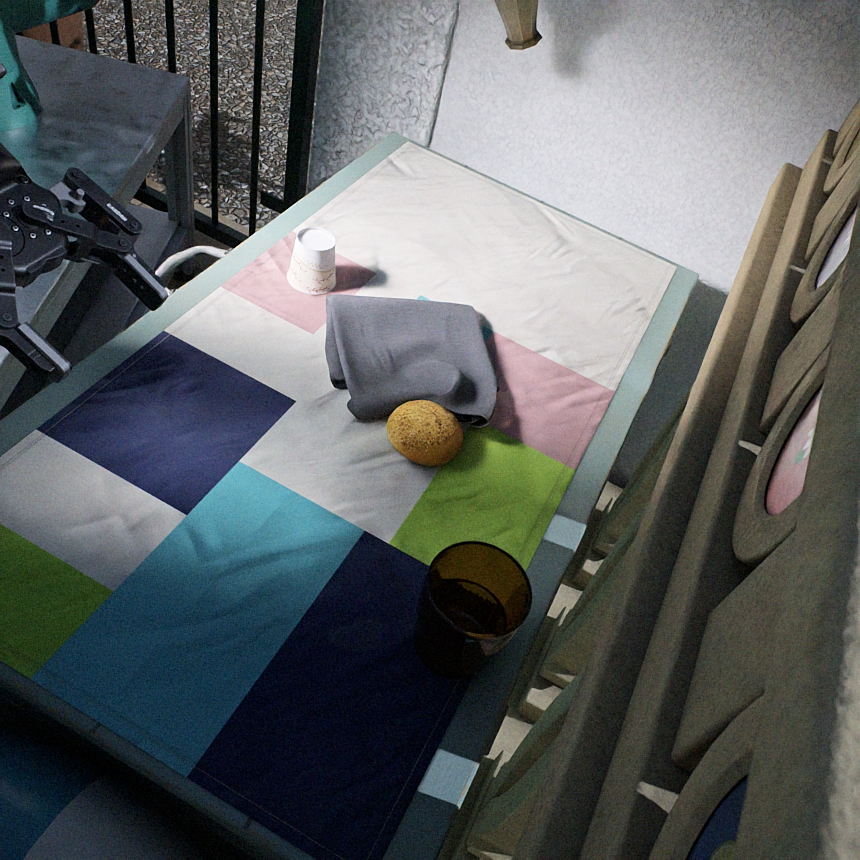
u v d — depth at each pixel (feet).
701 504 1.717
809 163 3.036
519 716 3.688
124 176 3.625
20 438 2.180
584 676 1.573
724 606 1.321
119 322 4.250
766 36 3.034
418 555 2.216
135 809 1.932
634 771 1.189
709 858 0.930
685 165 3.490
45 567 1.949
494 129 3.782
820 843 0.455
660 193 3.619
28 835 1.786
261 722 1.820
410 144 3.715
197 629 1.932
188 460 2.254
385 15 3.615
